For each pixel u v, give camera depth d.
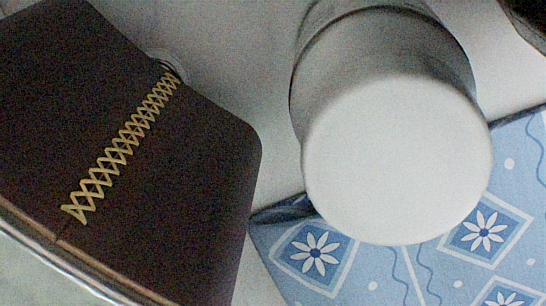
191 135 0.171
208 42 0.212
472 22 0.199
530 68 0.205
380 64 0.118
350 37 0.138
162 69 0.193
